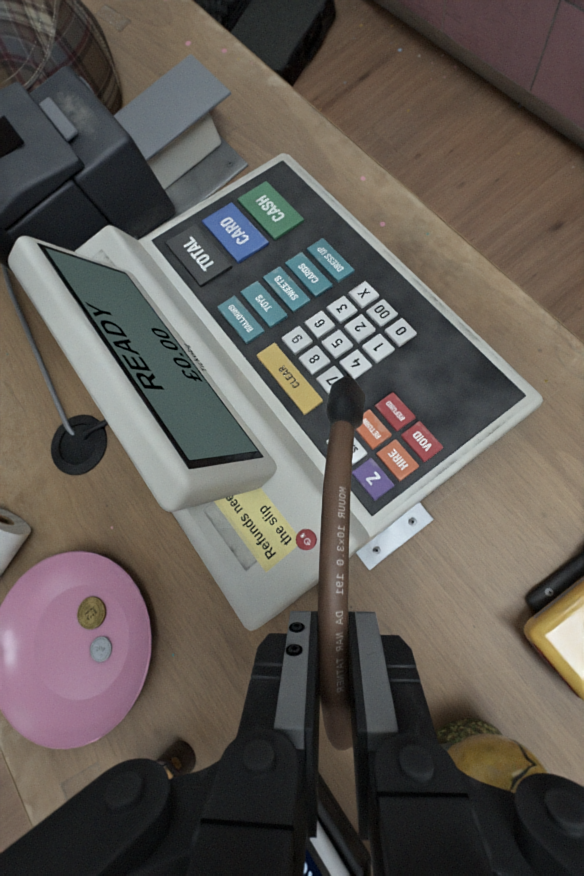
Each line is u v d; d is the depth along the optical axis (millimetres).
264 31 1674
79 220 437
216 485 242
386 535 380
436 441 335
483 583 359
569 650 303
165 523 422
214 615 393
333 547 102
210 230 416
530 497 367
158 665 393
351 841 317
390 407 346
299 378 360
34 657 412
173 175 504
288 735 74
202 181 506
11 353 505
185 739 374
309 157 489
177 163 496
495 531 366
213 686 380
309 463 332
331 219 414
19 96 424
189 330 351
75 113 425
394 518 325
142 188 452
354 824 337
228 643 386
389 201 457
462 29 1414
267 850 55
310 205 422
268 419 333
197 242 412
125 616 405
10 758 398
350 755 348
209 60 553
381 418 347
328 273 395
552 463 370
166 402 255
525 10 1218
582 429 371
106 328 268
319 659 103
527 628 322
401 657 95
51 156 395
